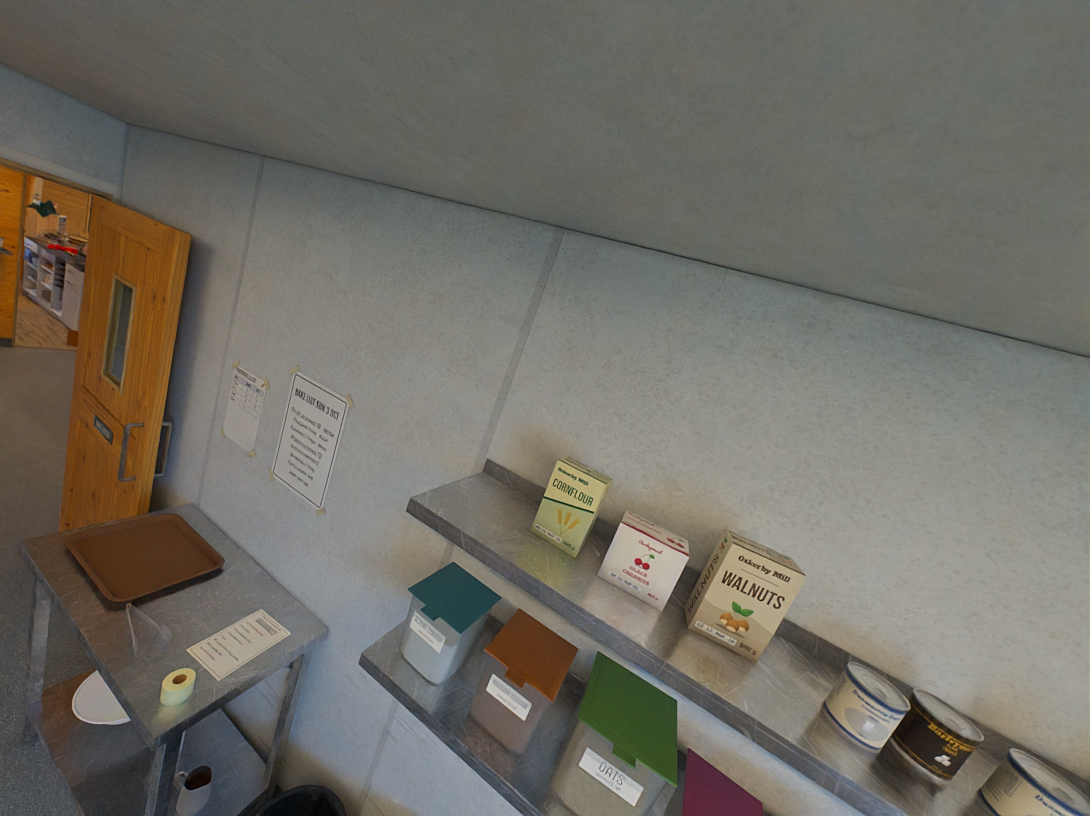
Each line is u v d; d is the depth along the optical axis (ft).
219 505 5.060
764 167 1.360
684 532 2.671
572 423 2.974
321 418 4.151
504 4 1.073
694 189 1.683
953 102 0.880
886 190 1.247
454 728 2.471
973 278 1.562
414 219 3.511
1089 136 0.840
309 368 4.198
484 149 2.065
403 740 3.879
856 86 0.930
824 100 1.002
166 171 5.225
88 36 2.546
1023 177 1.006
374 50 1.523
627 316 2.763
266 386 4.511
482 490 2.958
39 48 3.280
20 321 15.554
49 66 3.811
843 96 0.970
